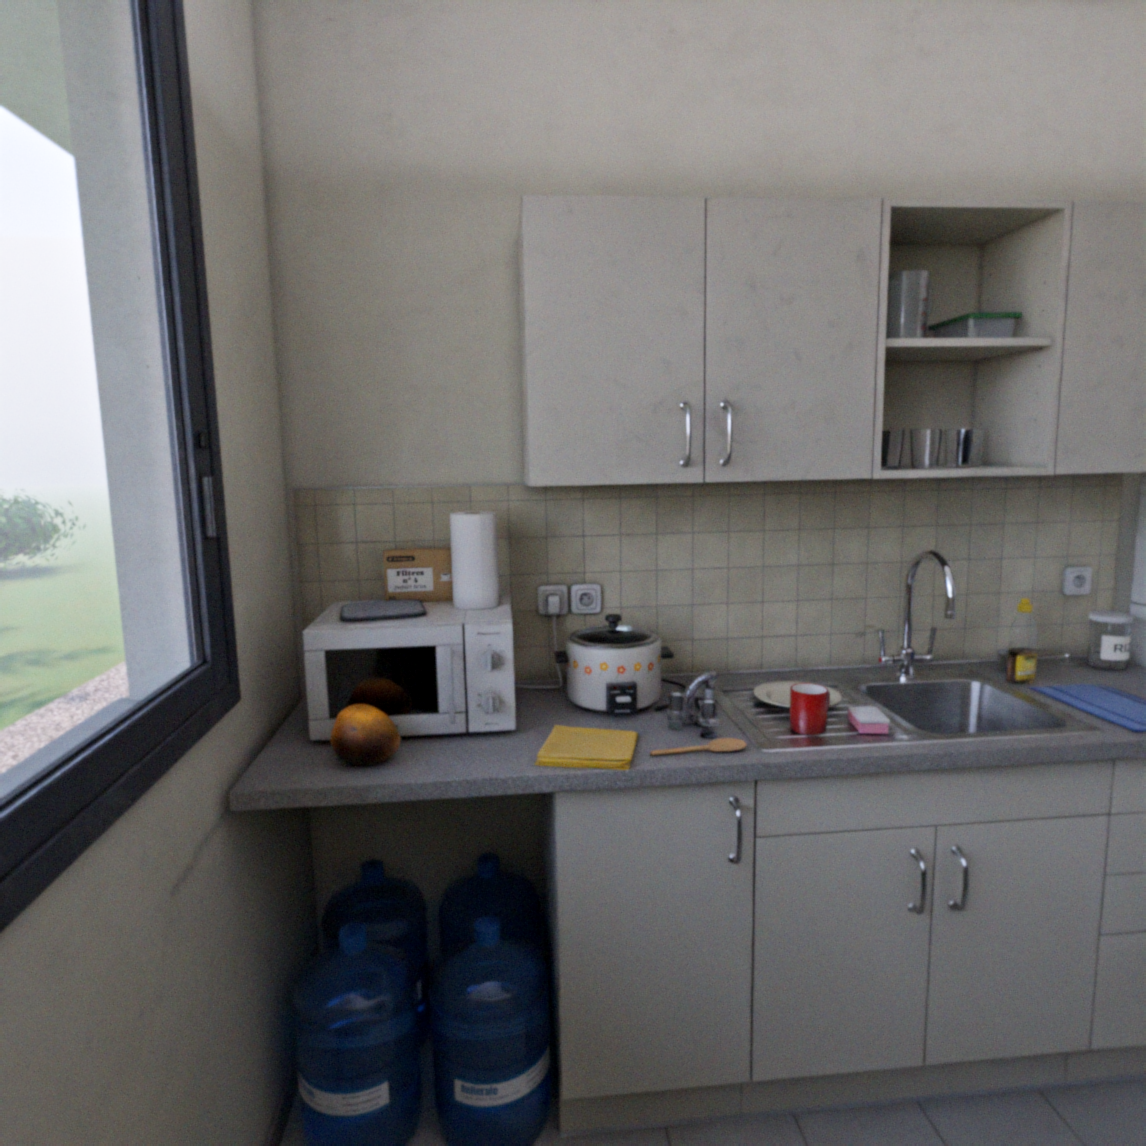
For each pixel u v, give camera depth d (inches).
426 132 74.64
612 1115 68.57
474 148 75.25
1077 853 66.35
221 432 60.07
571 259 65.00
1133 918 67.80
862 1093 70.70
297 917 77.09
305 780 58.93
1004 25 78.34
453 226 76.07
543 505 80.41
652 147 76.79
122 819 42.68
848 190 79.18
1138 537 84.99
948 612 73.18
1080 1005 68.55
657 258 65.65
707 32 75.77
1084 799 65.68
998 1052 68.44
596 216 64.70
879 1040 67.11
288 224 74.63
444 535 79.88
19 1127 33.00
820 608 84.87
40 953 34.86
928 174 79.72
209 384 56.21
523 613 81.82
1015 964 67.33
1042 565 86.63
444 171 75.28
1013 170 80.48
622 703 70.42
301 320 75.97
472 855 85.46
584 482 67.74
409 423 78.32
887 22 77.23
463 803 84.52
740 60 76.42
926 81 78.39
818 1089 70.20
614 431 67.36
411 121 74.37
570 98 75.43
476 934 67.46
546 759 60.88
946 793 64.37
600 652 70.66
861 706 73.73
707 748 62.92
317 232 74.97
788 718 70.85
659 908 63.37
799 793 63.11
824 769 61.30
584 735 65.95
